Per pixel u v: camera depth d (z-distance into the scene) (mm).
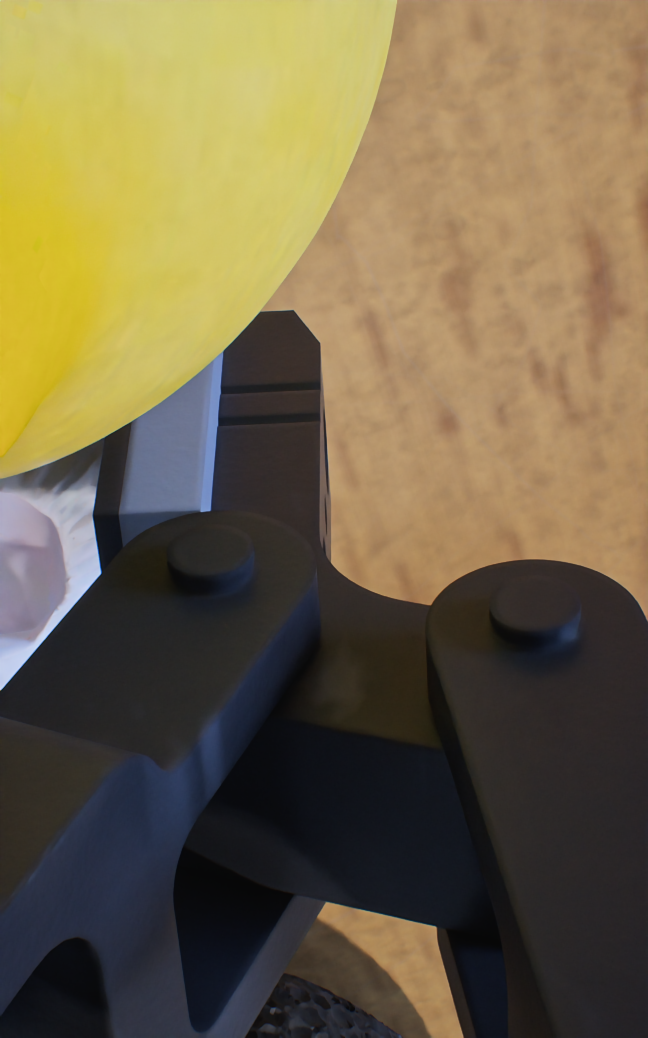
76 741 102
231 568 118
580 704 109
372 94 106
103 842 100
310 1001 228
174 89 88
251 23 90
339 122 99
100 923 102
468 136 177
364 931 247
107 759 101
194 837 126
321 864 123
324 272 183
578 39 172
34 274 84
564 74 174
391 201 179
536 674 111
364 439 197
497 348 192
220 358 148
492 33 170
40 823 97
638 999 93
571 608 113
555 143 179
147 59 86
